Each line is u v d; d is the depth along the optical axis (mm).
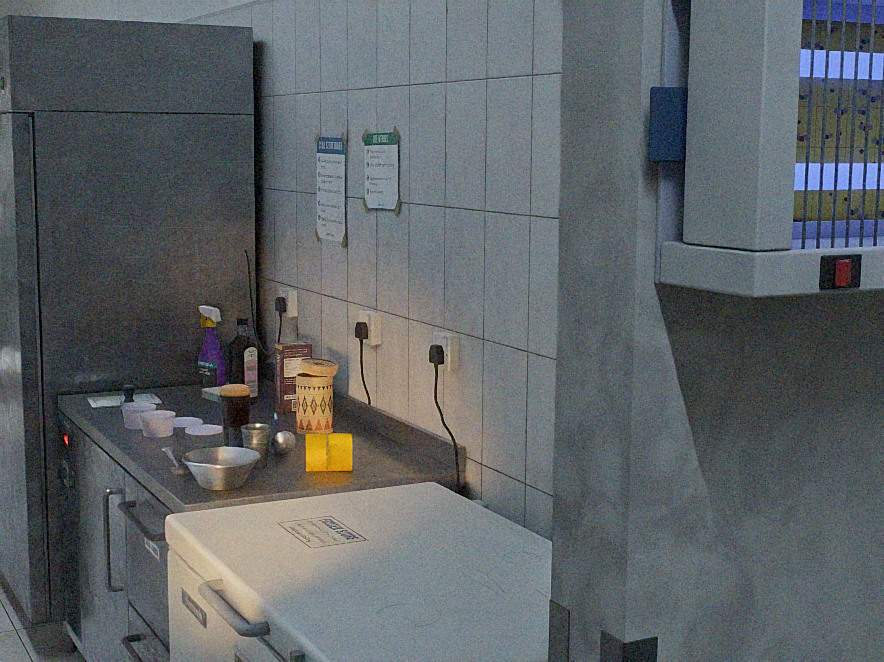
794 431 989
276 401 3841
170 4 5162
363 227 3630
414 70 3293
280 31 4109
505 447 2995
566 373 989
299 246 4073
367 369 3663
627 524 929
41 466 4091
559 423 1002
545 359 2817
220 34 4156
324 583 2359
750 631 996
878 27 950
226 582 2422
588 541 975
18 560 4277
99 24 3980
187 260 4204
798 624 1018
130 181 4086
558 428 1003
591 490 968
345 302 3774
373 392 3636
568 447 992
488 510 2836
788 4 800
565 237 979
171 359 4223
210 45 4146
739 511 975
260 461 3154
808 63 857
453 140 3131
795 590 1012
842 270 832
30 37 3893
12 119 3904
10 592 4814
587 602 982
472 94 3034
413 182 3336
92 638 3789
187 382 4257
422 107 3266
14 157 3920
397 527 2706
